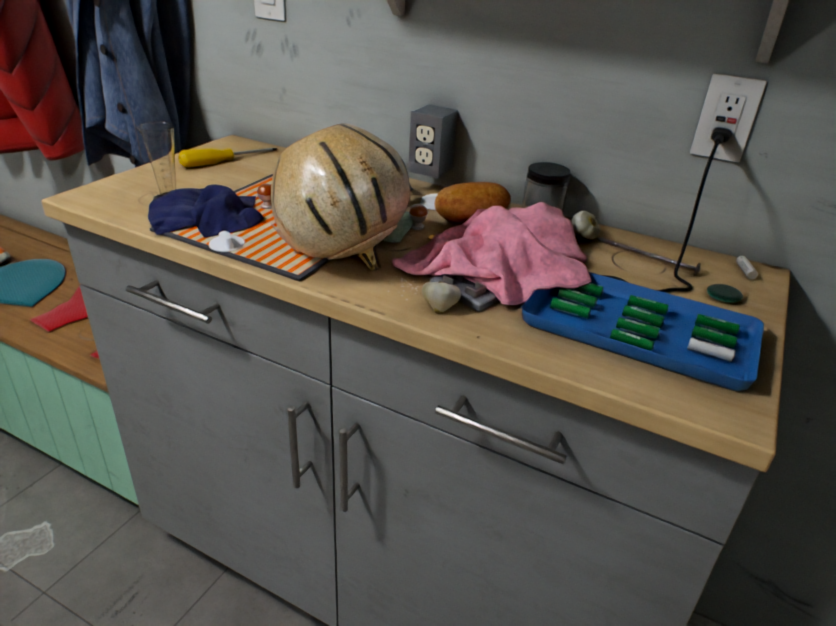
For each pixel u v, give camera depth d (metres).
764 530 1.196
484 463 0.863
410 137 1.104
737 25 0.860
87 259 1.101
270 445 1.093
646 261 0.964
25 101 1.394
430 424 0.879
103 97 1.286
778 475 1.131
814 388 1.031
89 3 1.217
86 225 1.012
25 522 1.582
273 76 1.260
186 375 1.119
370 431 0.948
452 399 0.837
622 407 0.687
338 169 0.787
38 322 1.492
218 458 1.197
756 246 0.975
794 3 0.821
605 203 1.056
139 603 1.417
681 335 0.793
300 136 1.296
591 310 0.833
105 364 1.239
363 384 0.908
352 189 0.789
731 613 1.324
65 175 1.740
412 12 1.066
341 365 0.912
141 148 1.291
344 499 0.986
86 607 1.404
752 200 0.948
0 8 1.285
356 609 1.206
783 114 0.881
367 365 0.886
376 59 1.137
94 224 1.001
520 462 0.833
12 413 1.667
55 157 1.494
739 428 0.654
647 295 0.851
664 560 0.789
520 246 0.849
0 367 1.570
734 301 0.860
